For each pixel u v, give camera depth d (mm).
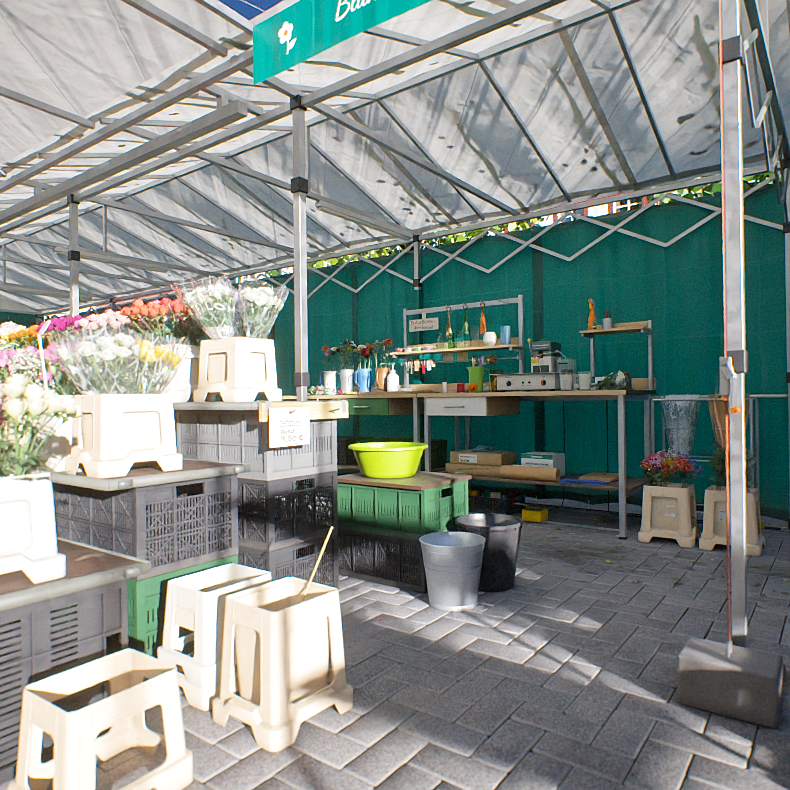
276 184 4153
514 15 2277
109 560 1674
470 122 4116
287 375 6688
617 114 3826
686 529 3450
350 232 5855
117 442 1932
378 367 5871
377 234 5808
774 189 3920
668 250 4320
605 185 4520
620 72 3530
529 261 4966
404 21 2760
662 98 3645
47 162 3638
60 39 2547
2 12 2365
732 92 1840
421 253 5571
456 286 5398
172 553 2029
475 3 2676
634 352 4477
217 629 1738
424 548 2508
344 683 1699
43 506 1499
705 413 4179
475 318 5246
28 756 1258
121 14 2397
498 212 5113
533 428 4962
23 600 1394
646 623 2302
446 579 2452
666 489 3523
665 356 4332
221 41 2598
